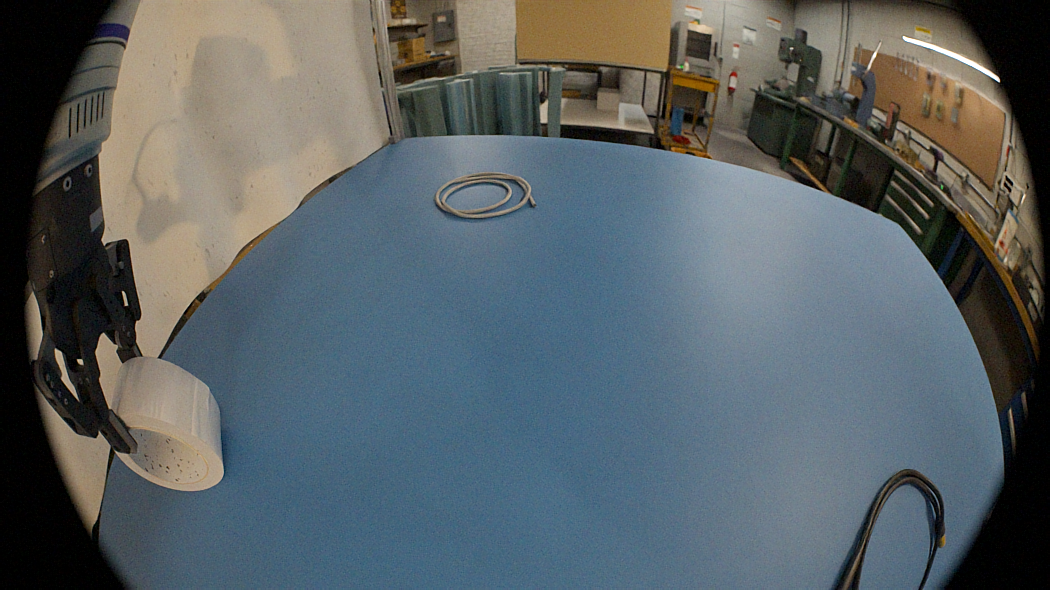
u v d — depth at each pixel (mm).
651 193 403
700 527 127
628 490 150
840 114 1542
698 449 163
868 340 201
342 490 144
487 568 119
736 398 185
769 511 123
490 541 131
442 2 3609
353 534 125
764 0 2348
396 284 281
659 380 203
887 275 273
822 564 80
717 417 177
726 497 137
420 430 180
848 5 1084
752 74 3269
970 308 517
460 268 295
